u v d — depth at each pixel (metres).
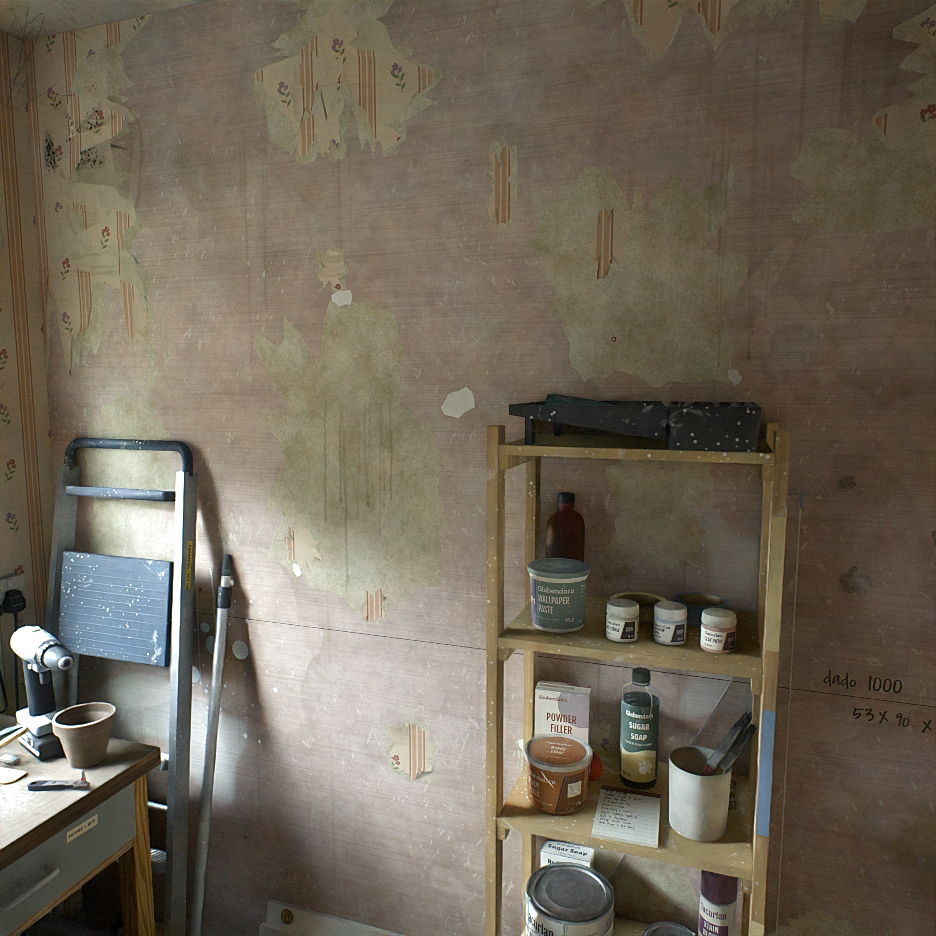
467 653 1.551
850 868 1.342
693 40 1.272
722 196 1.285
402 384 1.530
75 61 1.713
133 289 1.732
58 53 1.728
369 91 1.480
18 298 1.775
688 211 1.306
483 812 1.582
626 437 1.326
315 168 1.541
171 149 1.655
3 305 1.740
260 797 1.781
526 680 1.462
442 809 1.615
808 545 1.303
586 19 1.327
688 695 1.405
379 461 1.569
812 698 1.330
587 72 1.337
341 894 1.733
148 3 1.588
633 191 1.334
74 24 1.682
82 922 2.019
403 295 1.507
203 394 1.702
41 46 1.742
